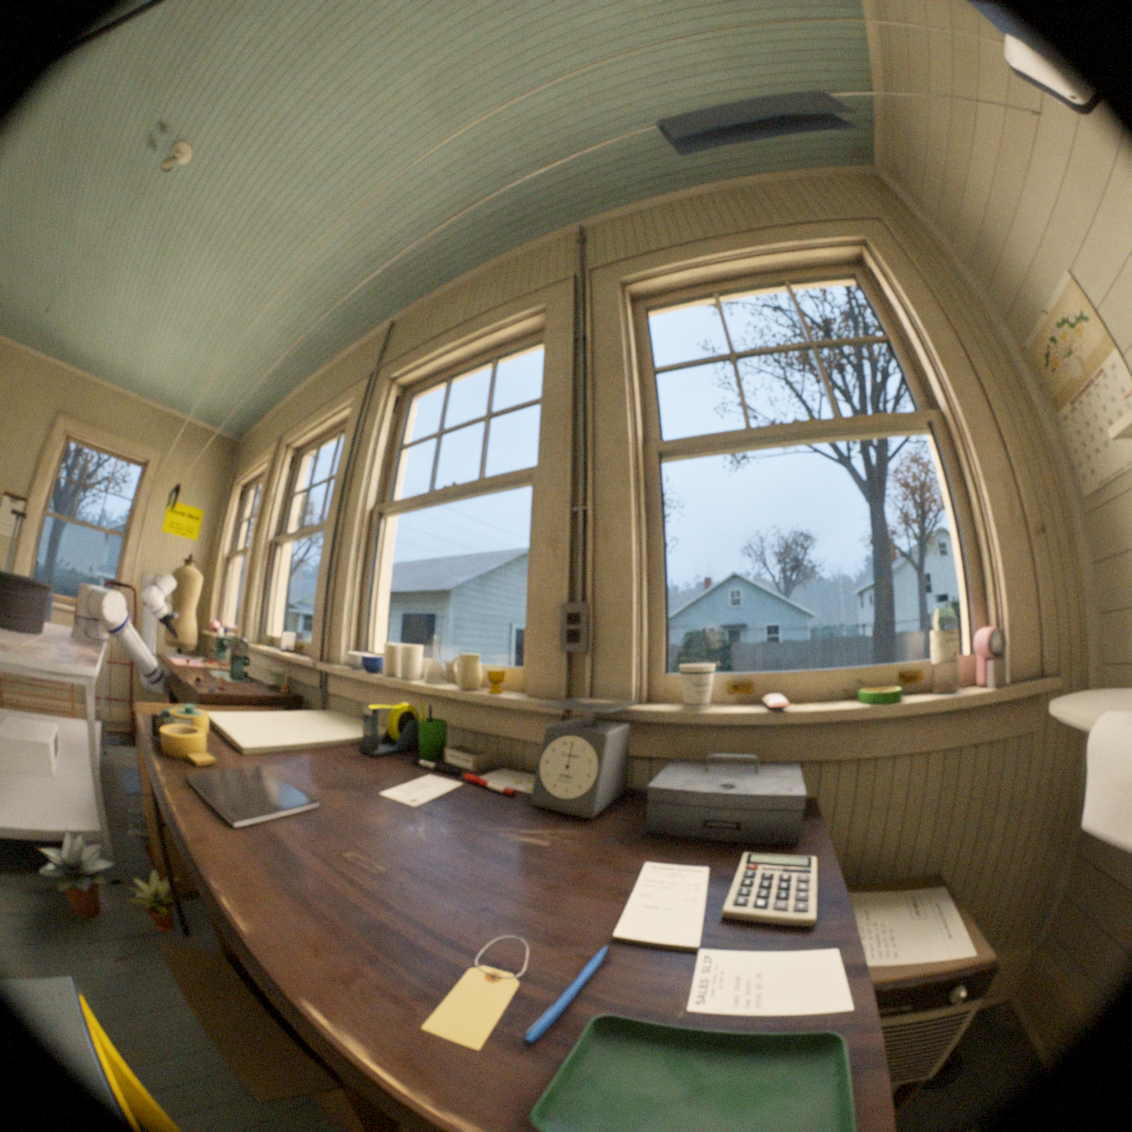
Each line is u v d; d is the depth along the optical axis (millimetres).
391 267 1473
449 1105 78
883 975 213
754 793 478
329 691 1368
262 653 1753
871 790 563
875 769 571
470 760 846
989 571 529
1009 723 421
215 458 2668
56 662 530
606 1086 101
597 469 1001
